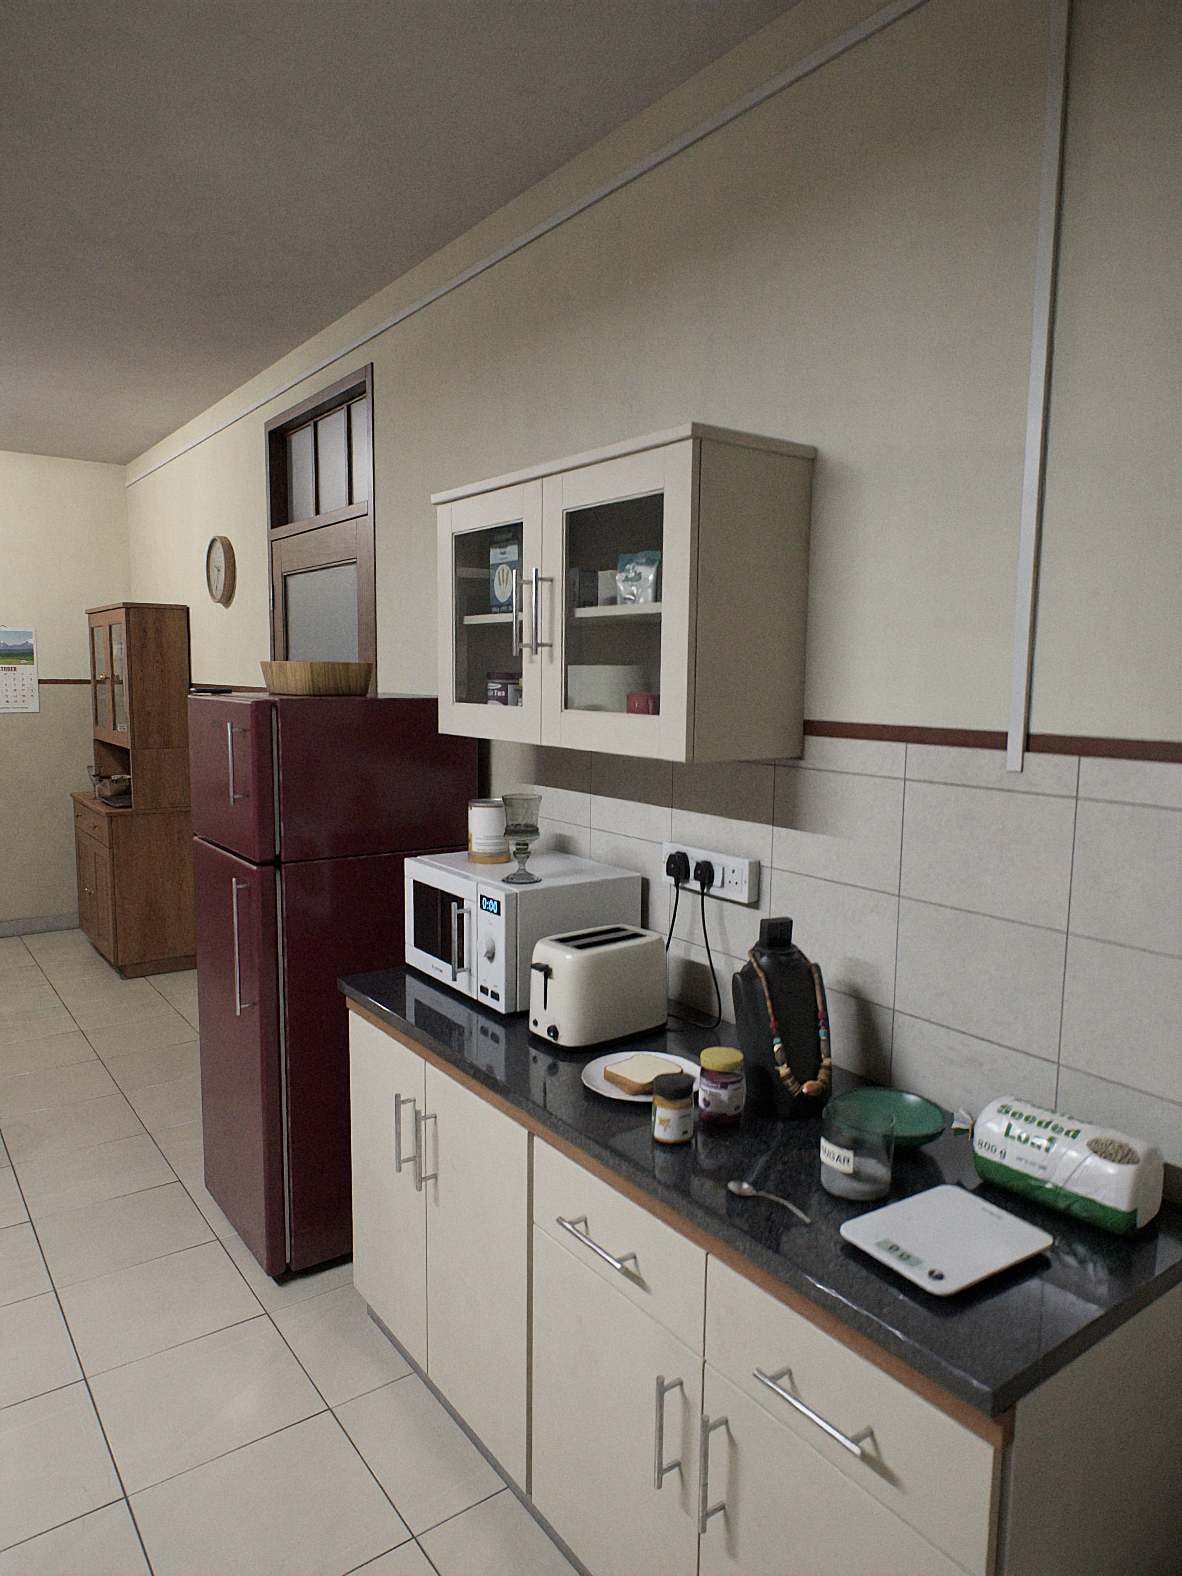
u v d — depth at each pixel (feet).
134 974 17.041
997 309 5.059
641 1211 4.989
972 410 5.203
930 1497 3.692
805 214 5.994
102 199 8.549
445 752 8.948
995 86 4.997
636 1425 5.133
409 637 10.479
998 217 5.026
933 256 5.329
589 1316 5.416
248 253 9.625
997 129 5.002
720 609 5.747
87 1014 15.239
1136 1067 4.707
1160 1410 4.170
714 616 5.726
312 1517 6.266
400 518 10.479
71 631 19.629
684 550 5.612
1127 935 4.703
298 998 8.379
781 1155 5.009
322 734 8.269
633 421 7.379
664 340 7.056
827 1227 4.361
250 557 14.303
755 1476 4.441
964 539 5.284
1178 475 4.430
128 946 16.908
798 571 6.085
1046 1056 5.064
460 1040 6.508
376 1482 6.543
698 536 5.611
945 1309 3.807
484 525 7.309
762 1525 4.424
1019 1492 3.536
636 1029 6.542
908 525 5.553
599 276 7.594
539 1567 5.937
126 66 6.648
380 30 6.239
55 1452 6.755
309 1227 8.647
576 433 7.945
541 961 6.433
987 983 5.304
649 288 7.149
